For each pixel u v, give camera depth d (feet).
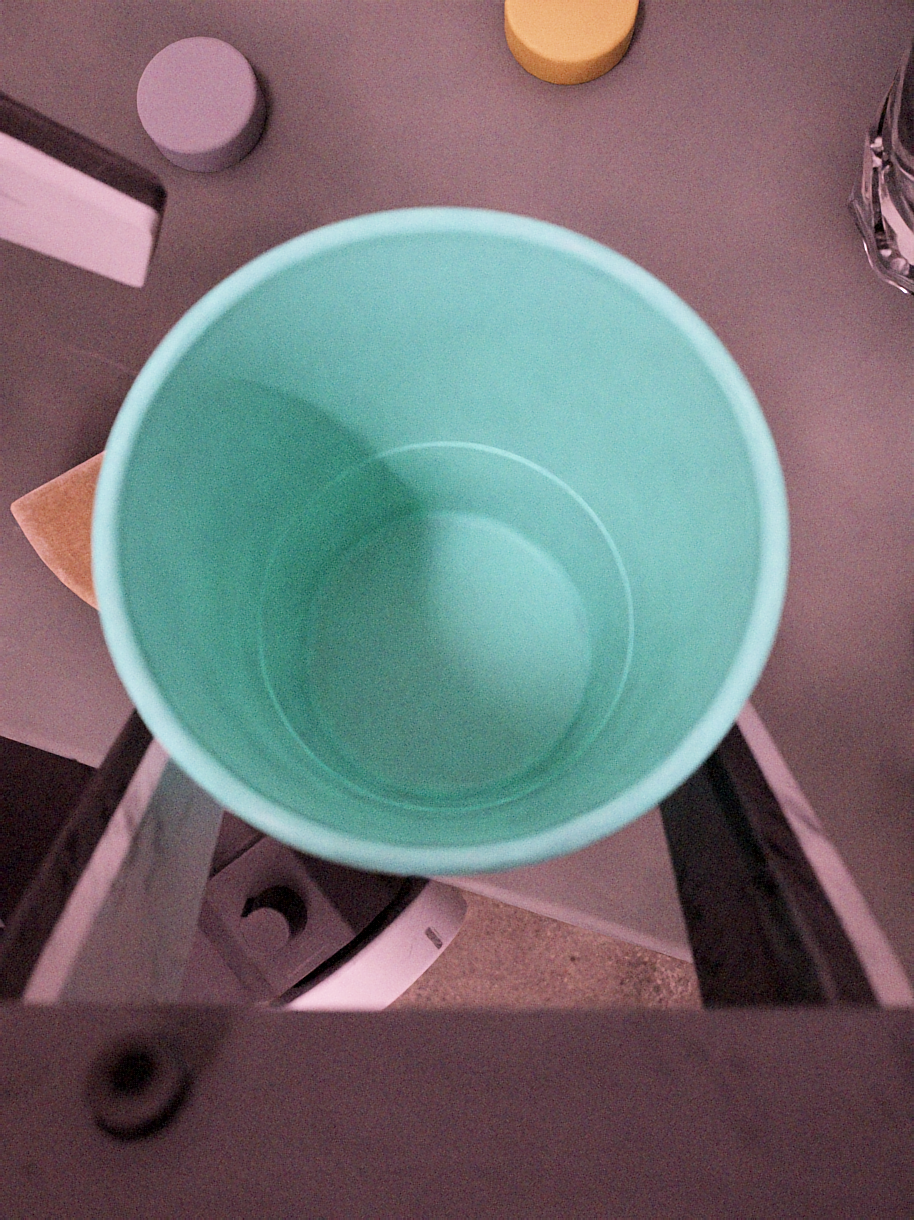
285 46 0.817
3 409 0.821
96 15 0.831
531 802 0.412
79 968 0.249
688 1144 0.170
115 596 0.302
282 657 0.548
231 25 0.821
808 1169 0.166
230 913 2.263
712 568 0.361
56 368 0.819
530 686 0.610
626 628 0.506
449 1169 0.166
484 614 0.620
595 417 0.426
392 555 0.630
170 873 0.334
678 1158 0.168
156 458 0.337
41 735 0.806
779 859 0.285
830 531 0.765
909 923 0.747
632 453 0.420
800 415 0.771
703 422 0.344
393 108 0.807
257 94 0.785
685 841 0.362
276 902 2.175
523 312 0.378
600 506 0.496
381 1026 0.191
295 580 0.562
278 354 0.376
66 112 0.829
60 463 0.815
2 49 0.836
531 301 0.369
